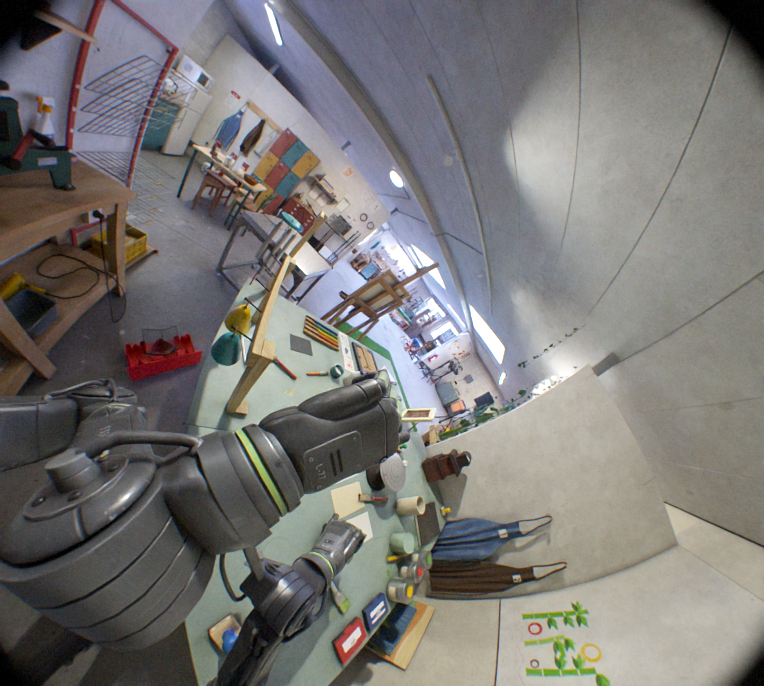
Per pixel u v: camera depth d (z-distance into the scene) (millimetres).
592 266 490
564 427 673
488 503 784
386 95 578
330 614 169
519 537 561
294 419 86
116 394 76
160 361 523
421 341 8981
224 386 389
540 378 1927
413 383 4823
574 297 748
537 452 732
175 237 855
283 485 60
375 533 448
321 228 3438
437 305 9071
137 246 477
